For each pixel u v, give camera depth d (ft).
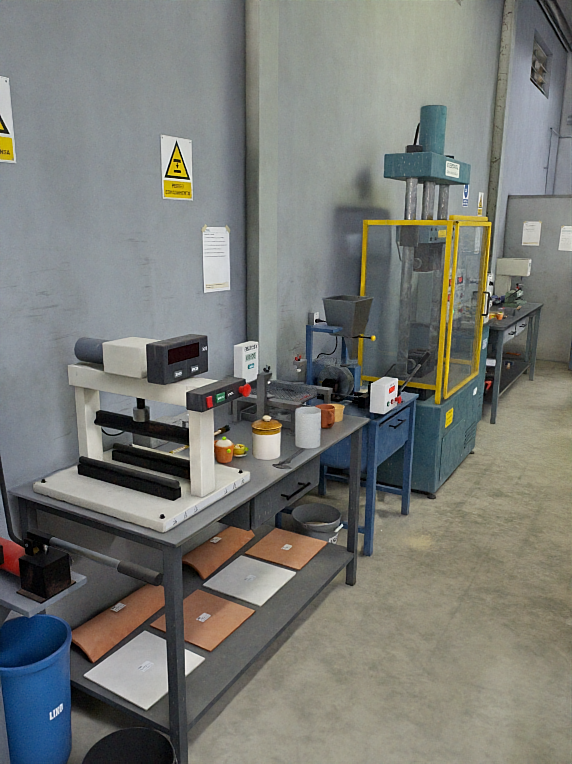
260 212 10.044
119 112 7.827
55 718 6.560
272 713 7.617
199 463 6.514
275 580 9.311
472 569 10.844
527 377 24.567
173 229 8.966
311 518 11.513
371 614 9.566
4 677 6.190
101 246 7.860
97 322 7.968
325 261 13.142
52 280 7.293
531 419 19.257
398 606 9.773
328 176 12.765
